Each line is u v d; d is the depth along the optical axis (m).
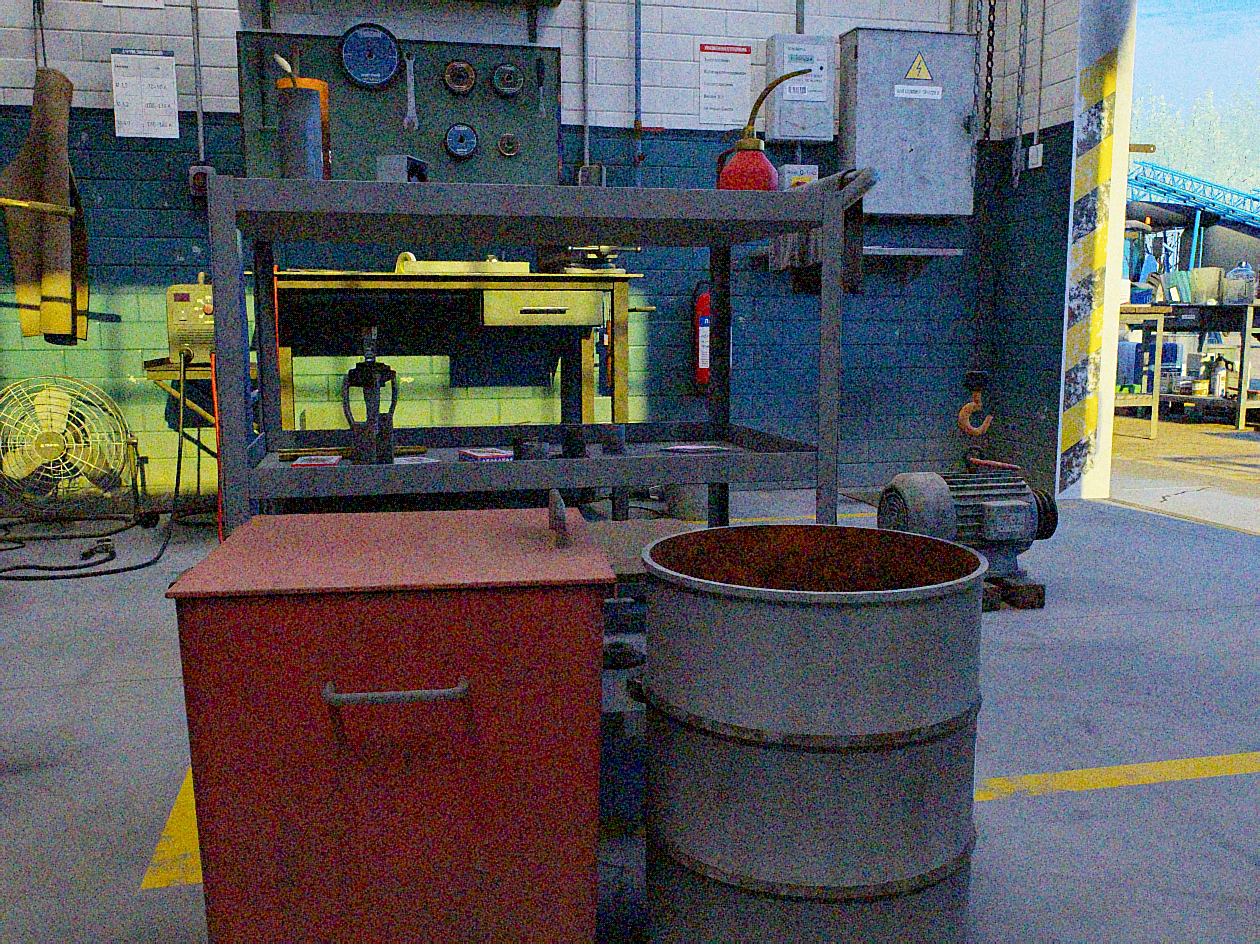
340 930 0.981
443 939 0.996
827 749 1.035
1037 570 3.160
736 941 1.091
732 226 1.509
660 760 1.151
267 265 1.772
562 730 0.978
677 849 1.132
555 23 4.238
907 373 4.749
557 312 3.661
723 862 1.088
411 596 0.941
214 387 3.480
